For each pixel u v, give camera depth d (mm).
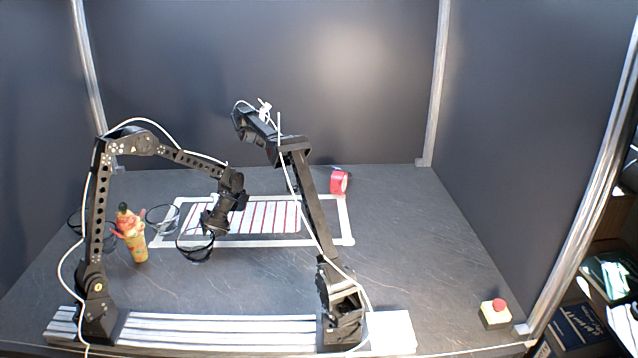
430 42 1538
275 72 1586
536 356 1252
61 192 1336
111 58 1496
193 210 1459
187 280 1097
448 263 1165
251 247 1252
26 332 845
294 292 1061
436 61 1551
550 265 836
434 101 1643
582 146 709
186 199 1542
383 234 1316
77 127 1454
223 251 1230
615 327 806
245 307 1005
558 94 784
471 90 1297
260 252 1228
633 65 507
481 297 1020
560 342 1113
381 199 1537
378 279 1108
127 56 1499
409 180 1689
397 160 1841
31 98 1126
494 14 1059
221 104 1649
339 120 1718
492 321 885
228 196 1179
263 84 1611
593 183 635
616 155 574
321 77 1607
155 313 920
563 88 761
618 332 790
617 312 852
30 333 844
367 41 1530
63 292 1007
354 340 843
